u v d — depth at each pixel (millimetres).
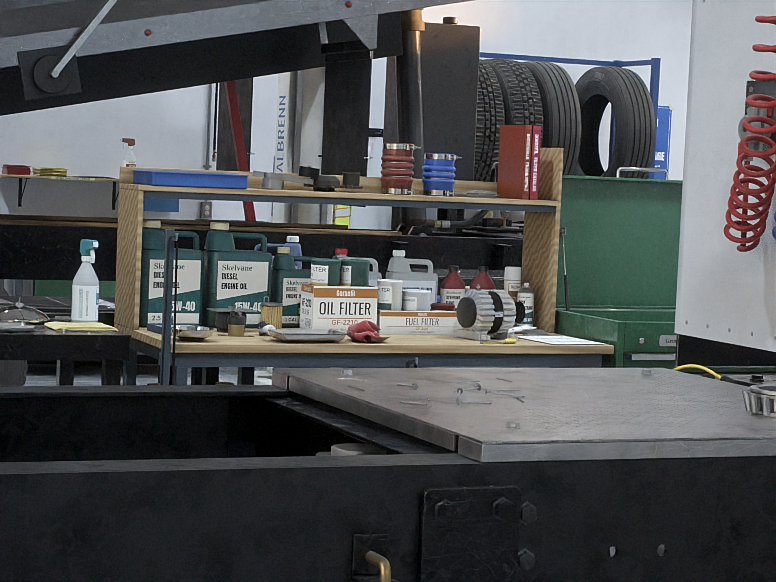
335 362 6407
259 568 2457
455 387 3185
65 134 13145
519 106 13340
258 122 13682
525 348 6649
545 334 7020
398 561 2533
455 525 2545
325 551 2491
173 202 13252
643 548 2679
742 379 3720
